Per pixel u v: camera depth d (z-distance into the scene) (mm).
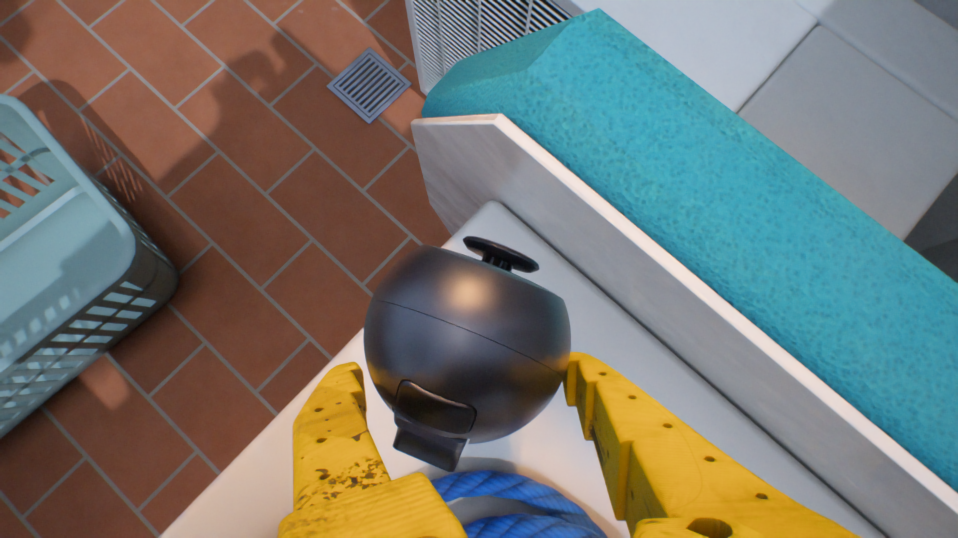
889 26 619
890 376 143
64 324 881
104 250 1162
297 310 1143
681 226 154
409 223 1188
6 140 1219
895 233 565
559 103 159
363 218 1189
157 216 1185
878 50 612
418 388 102
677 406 232
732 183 152
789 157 156
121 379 1108
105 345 1081
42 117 1232
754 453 228
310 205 1194
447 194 386
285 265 1164
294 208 1192
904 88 602
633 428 100
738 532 62
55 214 1179
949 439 141
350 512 67
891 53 612
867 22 620
